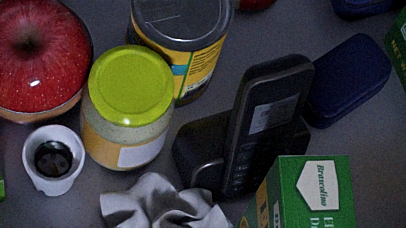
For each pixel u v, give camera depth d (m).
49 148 0.850
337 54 0.898
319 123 0.903
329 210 0.690
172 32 0.810
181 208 0.846
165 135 0.845
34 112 0.832
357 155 0.913
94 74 0.789
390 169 0.912
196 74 0.853
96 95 0.783
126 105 0.784
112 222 0.853
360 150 0.915
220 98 0.915
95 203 0.869
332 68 0.893
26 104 0.823
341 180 0.698
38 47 0.829
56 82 0.819
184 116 0.905
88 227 0.861
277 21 0.947
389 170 0.912
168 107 0.796
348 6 0.933
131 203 0.834
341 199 0.694
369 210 0.897
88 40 0.846
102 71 0.791
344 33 0.952
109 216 0.851
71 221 0.861
